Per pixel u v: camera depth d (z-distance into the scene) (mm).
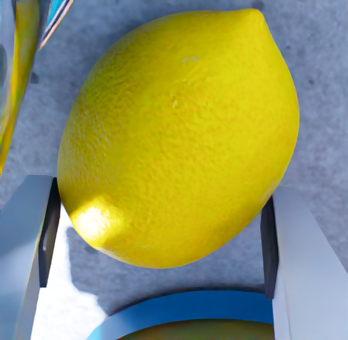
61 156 261
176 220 243
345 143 298
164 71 233
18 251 247
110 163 241
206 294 338
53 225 267
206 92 231
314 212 319
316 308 233
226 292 338
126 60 240
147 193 239
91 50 281
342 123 293
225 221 247
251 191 243
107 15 273
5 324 223
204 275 343
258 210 257
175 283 347
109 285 351
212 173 235
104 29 276
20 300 230
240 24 236
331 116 291
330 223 321
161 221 243
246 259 336
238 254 335
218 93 231
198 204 240
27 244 249
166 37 238
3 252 246
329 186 310
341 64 278
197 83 231
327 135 296
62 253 341
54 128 303
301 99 288
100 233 254
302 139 298
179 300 339
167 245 250
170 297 342
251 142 236
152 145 234
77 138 250
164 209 240
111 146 239
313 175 308
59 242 337
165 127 232
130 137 236
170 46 236
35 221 258
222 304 334
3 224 256
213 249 262
